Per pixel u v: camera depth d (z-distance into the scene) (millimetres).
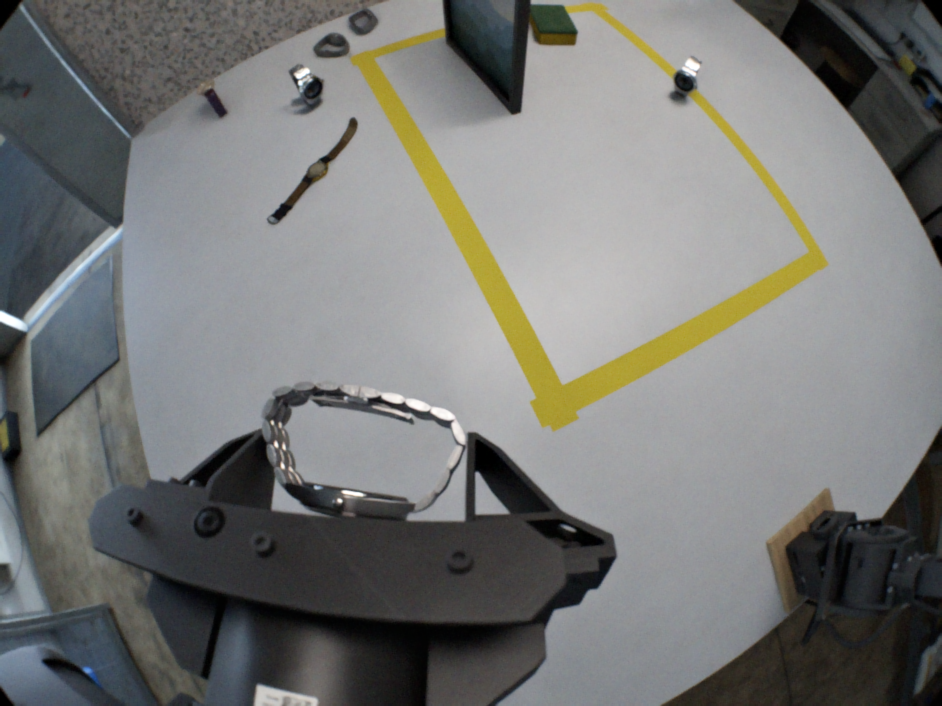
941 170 964
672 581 403
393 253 507
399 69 593
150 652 1061
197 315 503
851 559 253
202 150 580
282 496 445
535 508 121
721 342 465
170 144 596
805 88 587
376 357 478
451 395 465
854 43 1090
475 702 71
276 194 541
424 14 638
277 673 61
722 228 501
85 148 1023
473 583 66
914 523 1029
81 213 1601
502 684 74
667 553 412
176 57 531
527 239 504
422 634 87
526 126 549
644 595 402
